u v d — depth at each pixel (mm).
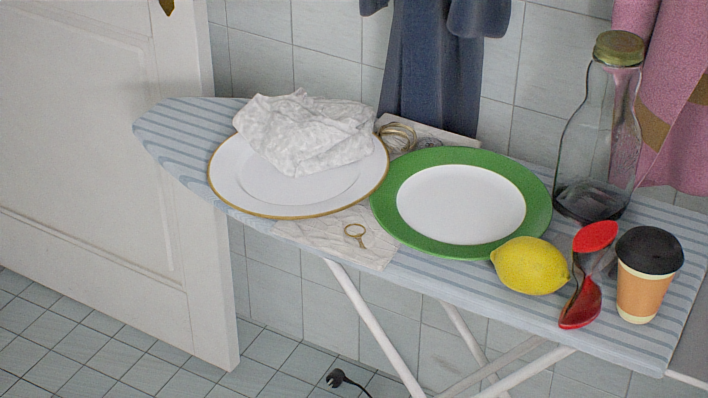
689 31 1386
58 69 2101
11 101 2251
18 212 2503
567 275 1291
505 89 1789
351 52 1912
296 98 1551
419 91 1664
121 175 2185
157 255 2277
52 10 2006
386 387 2347
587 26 1646
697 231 1418
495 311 1298
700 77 1411
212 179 1472
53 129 2225
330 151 1493
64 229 2435
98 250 2392
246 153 1541
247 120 1558
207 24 1851
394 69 1686
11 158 2375
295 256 2312
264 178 1494
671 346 1244
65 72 2094
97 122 2129
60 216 2400
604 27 1632
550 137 1798
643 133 1512
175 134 1606
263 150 1508
